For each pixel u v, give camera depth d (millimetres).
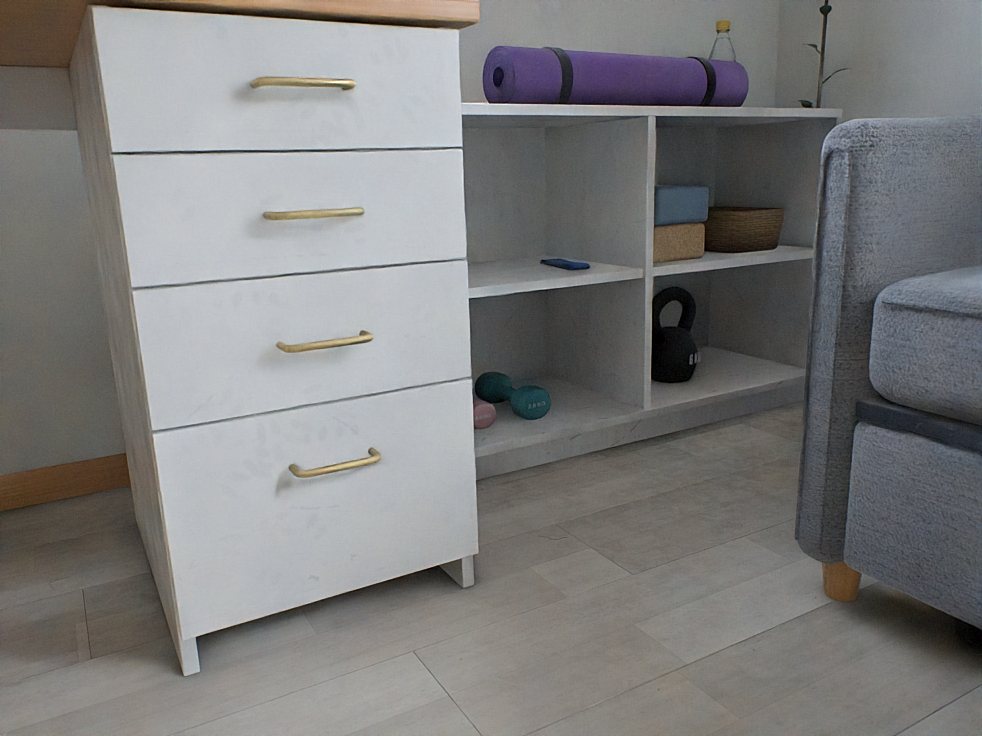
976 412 776
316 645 954
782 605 1008
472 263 1701
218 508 864
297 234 848
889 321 837
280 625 1000
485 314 1761
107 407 1440
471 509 1031
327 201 858
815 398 936
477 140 1668
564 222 1729
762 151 1875
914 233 903
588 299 1693
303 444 898
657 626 971
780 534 1200
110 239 903
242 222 818
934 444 826
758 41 2046
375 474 952
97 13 719
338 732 804
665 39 1898
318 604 1046
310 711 837
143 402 834
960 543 811
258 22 788
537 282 1408
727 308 2047
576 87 1454
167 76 757
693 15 1926
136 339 807
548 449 1517
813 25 1980
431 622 995
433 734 797
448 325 961
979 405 769
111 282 994
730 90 1666
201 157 786
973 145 927
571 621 988
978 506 789
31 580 1134
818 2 1958
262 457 877
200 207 795
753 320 1976
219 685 885
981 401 766
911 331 817
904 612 984
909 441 846
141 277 780
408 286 925
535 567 1125
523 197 1751
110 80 734
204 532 861
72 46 955
